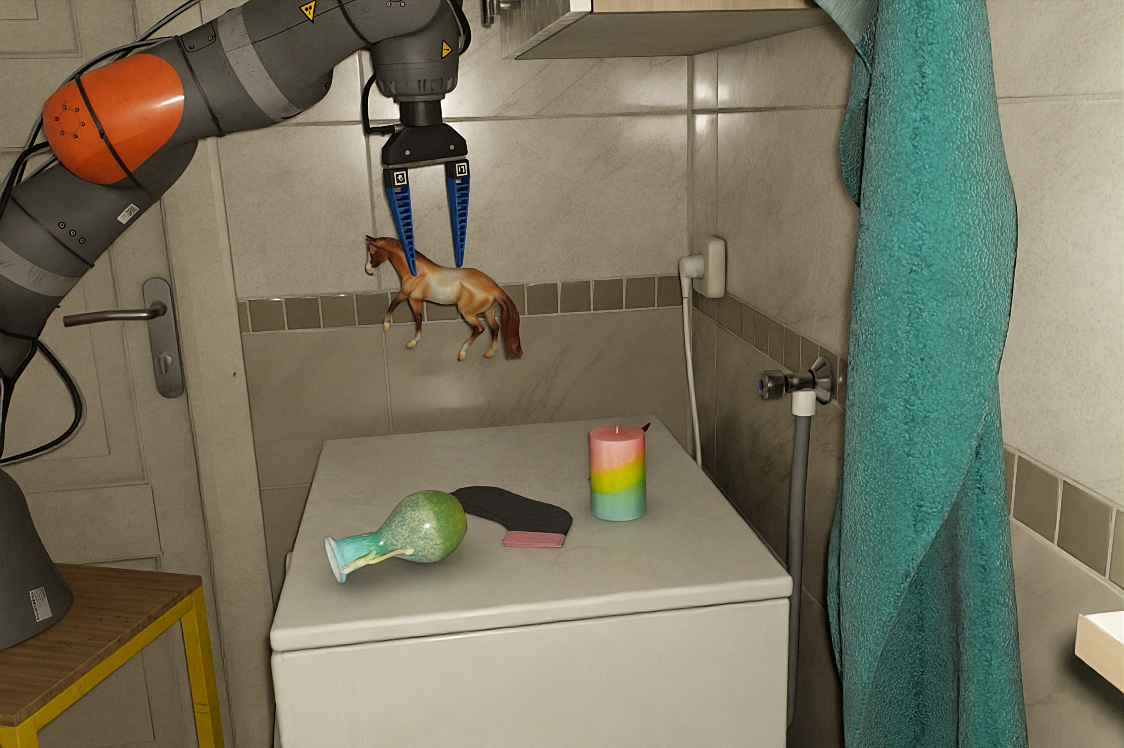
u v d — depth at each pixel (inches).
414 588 40.05
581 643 39.14
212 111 45.28
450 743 39.34
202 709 60.37
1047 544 27.76
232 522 61.33
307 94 46.24
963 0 23.04
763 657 40.62
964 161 23.51
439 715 38.95
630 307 62.45
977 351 24.37
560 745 40.15
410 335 60.70
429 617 37.90
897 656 31.36
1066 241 25.96
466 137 58.29
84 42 57.85
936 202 23.61
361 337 60.25
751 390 52.26
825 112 40.44
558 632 38.86
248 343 59.28
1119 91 23.69
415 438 58.95
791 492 43.22
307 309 59.33
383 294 59.81
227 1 54.50
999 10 28.20
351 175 57.80
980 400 24.52
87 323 59.49
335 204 58.07
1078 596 26.53
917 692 31.68
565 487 50.38
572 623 38.91
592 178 60.05
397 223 48.65
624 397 63.89
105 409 63.47
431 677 38.48
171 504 65.43
